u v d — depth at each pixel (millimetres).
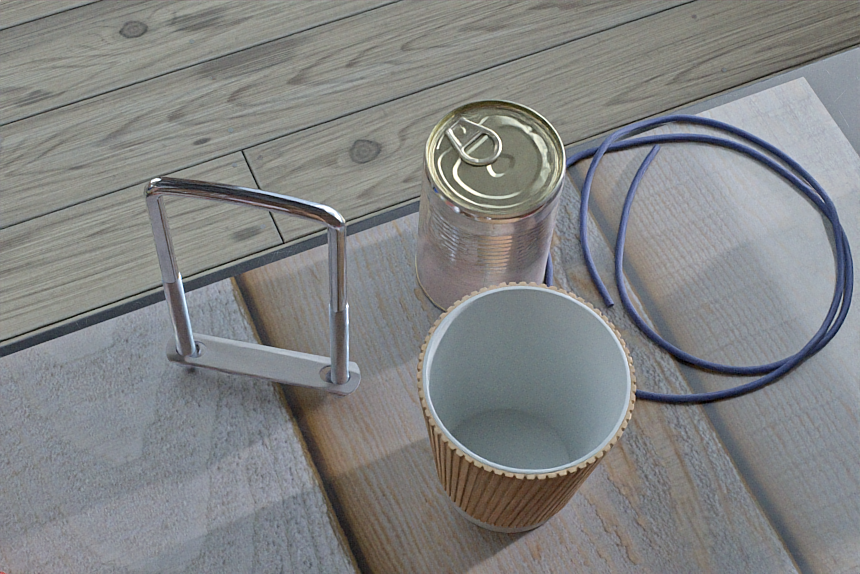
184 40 1870
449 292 817
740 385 823
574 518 781
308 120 1816
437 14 1908
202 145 1792
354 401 809
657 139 900
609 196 882
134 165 1773
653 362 828
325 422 802
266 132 1805
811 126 914
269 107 1824
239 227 1736
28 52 1850
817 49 1904
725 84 1870
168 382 810
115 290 1687
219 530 769
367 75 1854
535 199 751
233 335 826
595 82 1863
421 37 1888
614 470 795
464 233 760
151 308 833
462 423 801
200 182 655
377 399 810
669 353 832
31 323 1662
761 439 808
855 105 927
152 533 767
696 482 794
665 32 1908
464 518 778
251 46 1871
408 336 830
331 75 1852
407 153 1798
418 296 843
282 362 795
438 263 802
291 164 1783
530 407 801
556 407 787
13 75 1832
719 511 786
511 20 1908
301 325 831
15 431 792
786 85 929
